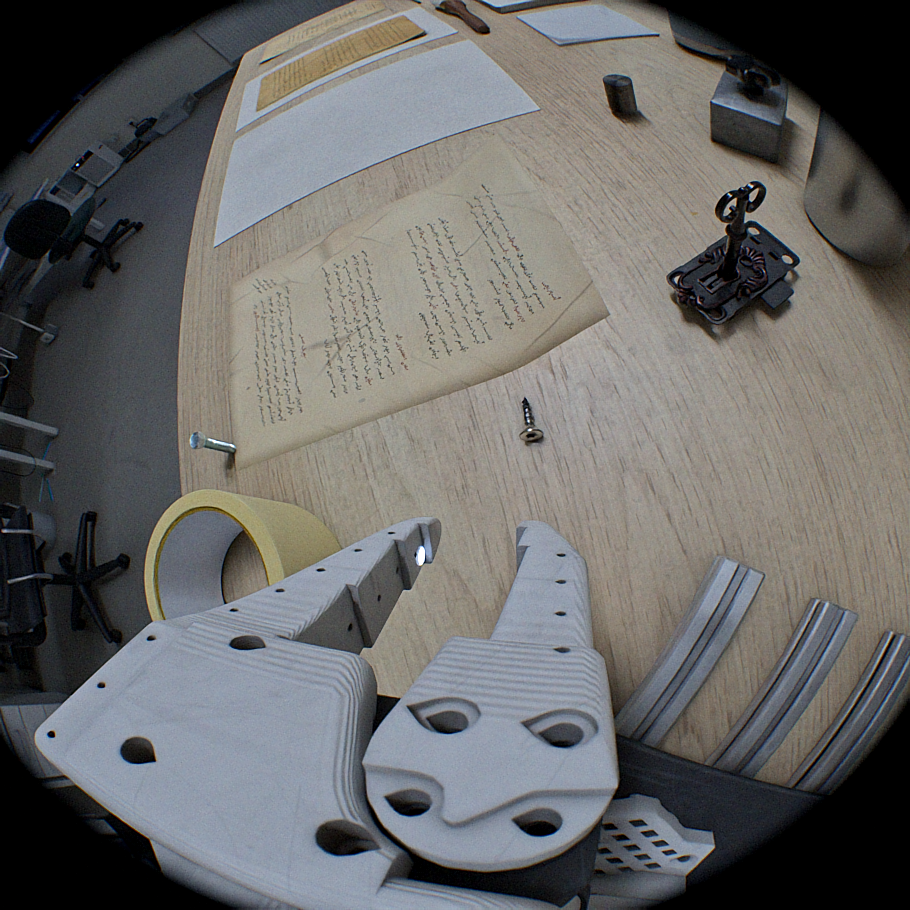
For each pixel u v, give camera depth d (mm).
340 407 247
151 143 2847
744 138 183
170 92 2586
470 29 316
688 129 211
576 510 196
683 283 185
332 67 371
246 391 275
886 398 149
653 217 209
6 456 1671
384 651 211
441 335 235
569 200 228
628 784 136
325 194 297
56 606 1782
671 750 155
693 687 144
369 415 240
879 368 152
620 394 199
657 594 176
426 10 367
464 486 215
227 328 297
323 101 347
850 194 126
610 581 184
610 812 124
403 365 239
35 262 2284
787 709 127
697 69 217
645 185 214
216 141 408
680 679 150
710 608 150
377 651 212
